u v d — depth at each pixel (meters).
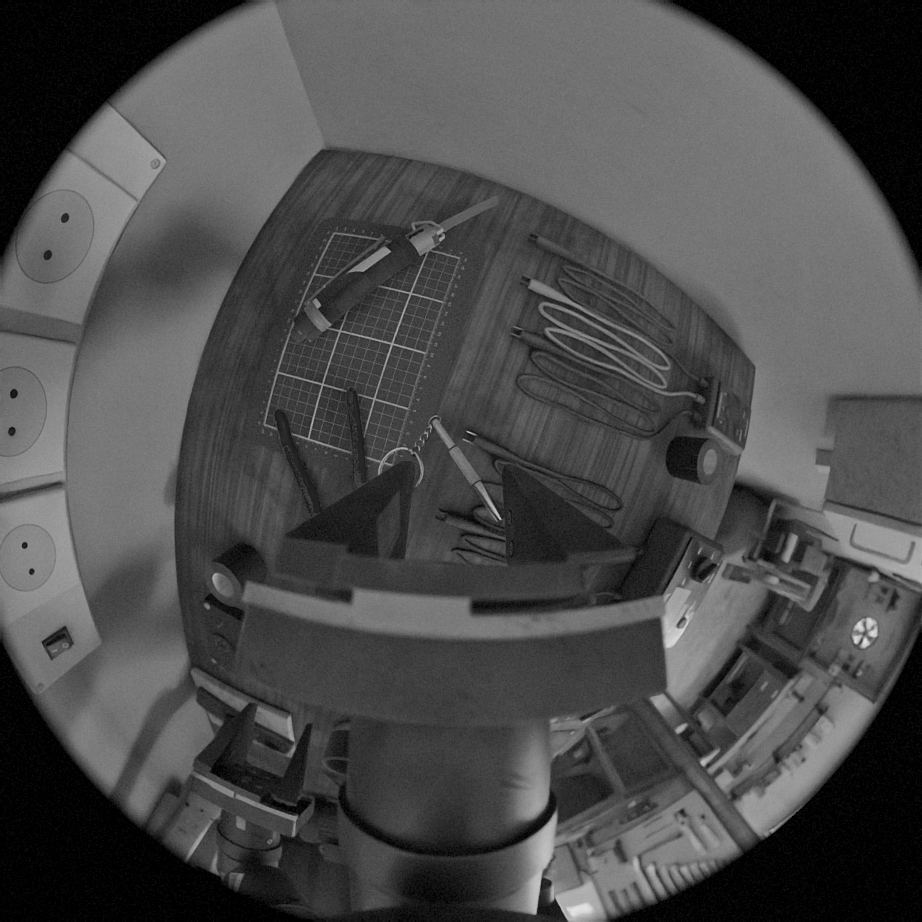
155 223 0.085
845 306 0.080
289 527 0.235
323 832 0.192
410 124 0.161
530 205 0.223
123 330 0.104
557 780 1.047
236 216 0.159
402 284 0.221
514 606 0.060
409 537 0.247
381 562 0.052
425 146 0.191
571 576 0.050
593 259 0.235
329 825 0.217
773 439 0.430
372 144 0.193
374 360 0.226
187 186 0.089
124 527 0.142
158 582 0.192
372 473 0.235
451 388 0.237
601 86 0.074
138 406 0.144
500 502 0.251
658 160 0.117
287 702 0.257
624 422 0.251
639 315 0.246
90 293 0.051
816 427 0.265
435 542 0.249
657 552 0.244
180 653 0.218
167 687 0.170
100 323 0.080
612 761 1.077
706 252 0.180
